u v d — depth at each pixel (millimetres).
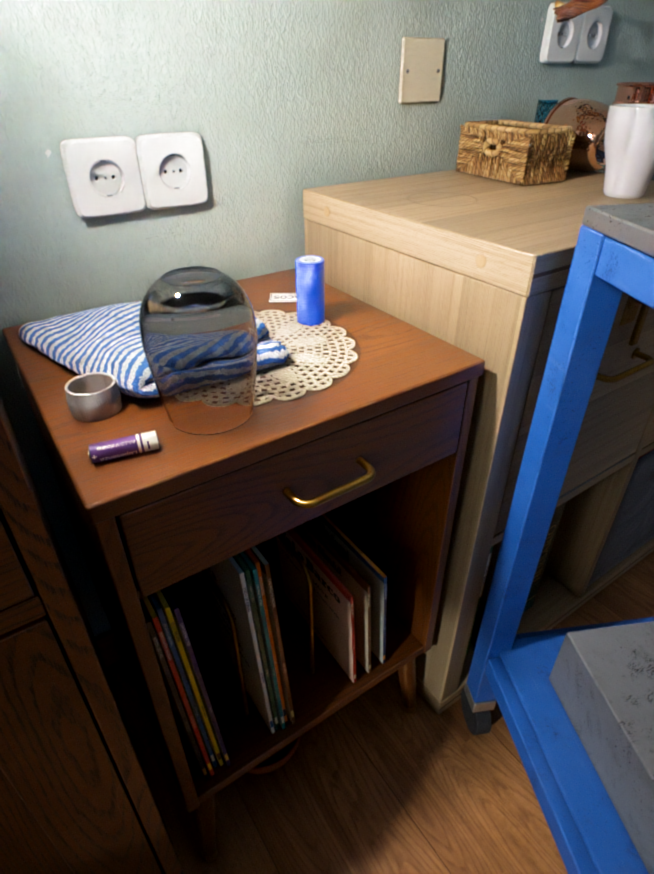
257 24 650
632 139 642
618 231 428
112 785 441
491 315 549
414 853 755
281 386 505
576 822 597
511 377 557
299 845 764
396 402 500
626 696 608
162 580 442
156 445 415
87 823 446
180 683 545
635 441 846
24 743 365
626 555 1146
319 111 743
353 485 479
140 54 598
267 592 562
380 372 528
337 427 471
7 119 560
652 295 399
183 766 589
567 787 624
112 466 405
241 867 743
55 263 647
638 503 1026
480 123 800
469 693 856
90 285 680
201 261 747
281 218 785
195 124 663
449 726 900
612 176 684
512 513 654
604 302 482
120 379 467
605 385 693
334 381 513
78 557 858
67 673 357
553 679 720
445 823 785
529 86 933
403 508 736
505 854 754
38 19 538
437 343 583
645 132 633
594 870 570
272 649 620
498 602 717
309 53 700
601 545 991
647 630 679
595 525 981
